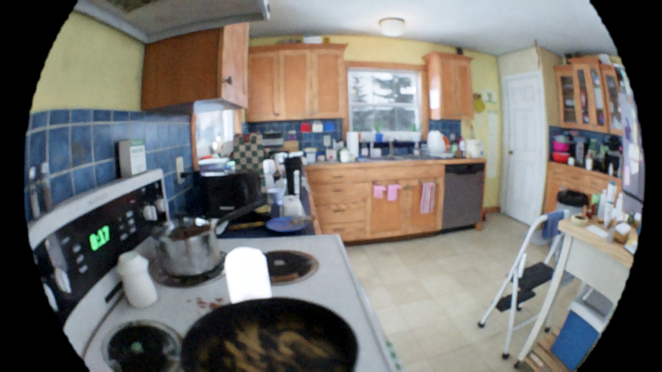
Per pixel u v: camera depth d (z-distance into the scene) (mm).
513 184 3390
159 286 536
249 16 737
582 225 736
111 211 477
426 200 2847
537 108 2722
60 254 249
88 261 350
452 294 1888
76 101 385
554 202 2590
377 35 3077
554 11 1352
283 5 2111
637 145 869
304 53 2752
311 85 2824
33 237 143
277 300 446
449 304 1766
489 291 1823
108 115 547
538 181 2841
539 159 2801
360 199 2811
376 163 2754
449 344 1342
